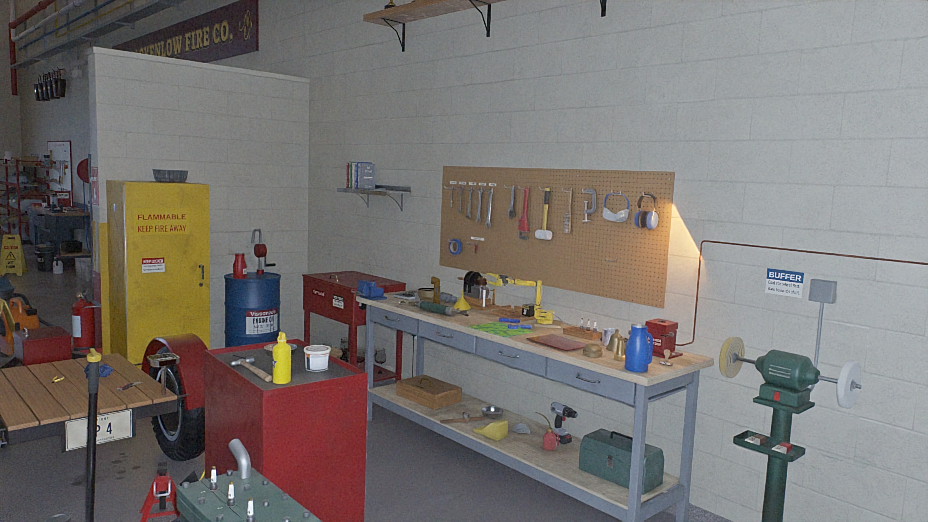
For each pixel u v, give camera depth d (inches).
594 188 156.54
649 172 145.67
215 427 120.71
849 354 119.46
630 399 126.99
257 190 241.27
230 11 292.61
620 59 150.64
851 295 118.68
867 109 115.35
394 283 208.39
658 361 133.51
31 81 593.12
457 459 170.53
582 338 150.19
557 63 163.79
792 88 124.07
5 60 623.04
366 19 204.55
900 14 111.19
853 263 118.19
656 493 135.84
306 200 254.79
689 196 140.16
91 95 207.11
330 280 209.01
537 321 163.04
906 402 113.51
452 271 196.46
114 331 210.11
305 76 251.72
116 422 138.64
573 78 160.48
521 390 178.65
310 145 251.96
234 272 224.54
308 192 254.87
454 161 193.23
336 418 110.98
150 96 213.78
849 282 118.80
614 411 157.00
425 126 201.92
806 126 122.64
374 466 164.52
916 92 110.11
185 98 220.97
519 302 177.42
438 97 196.86
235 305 223.55
